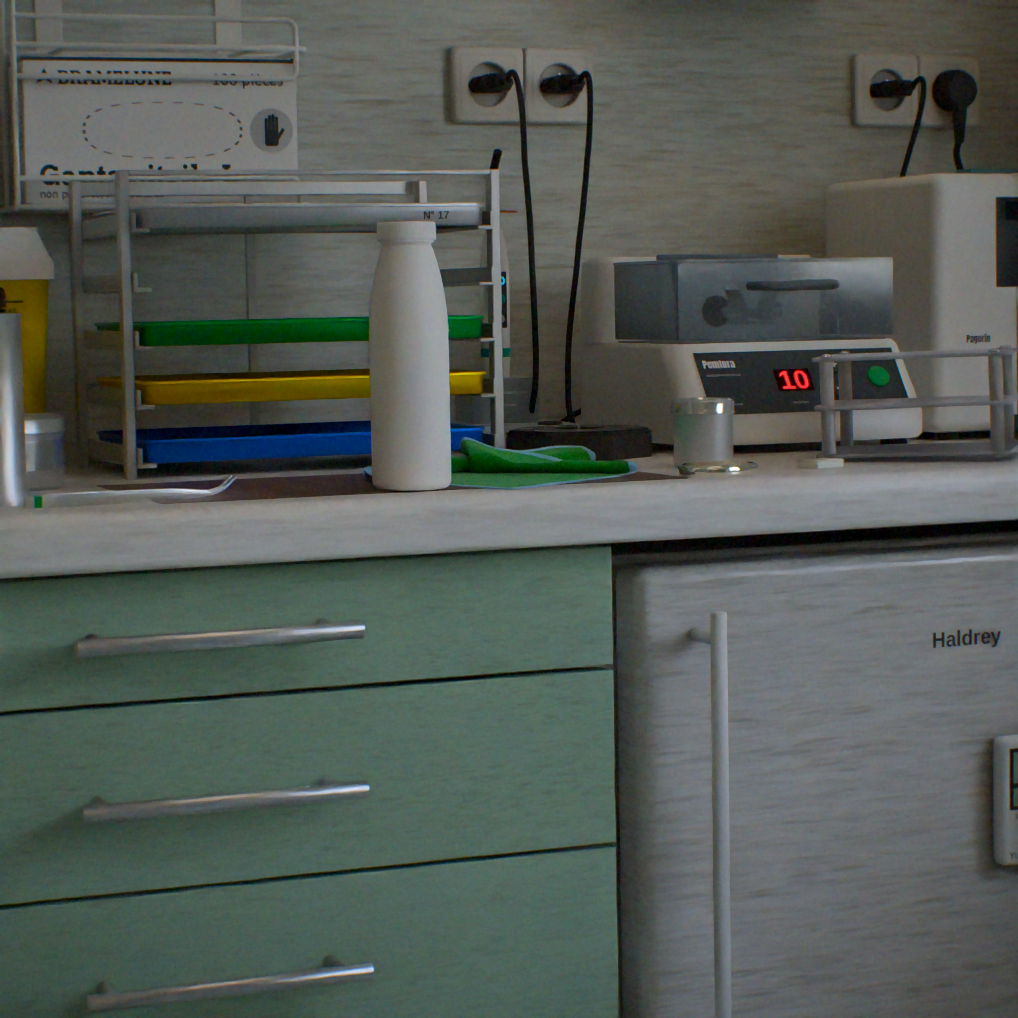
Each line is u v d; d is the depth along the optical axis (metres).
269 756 1.750
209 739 1.733
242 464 2.131
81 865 1.707
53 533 1.654
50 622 1.688
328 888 1.772
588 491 1.796
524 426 2.226
